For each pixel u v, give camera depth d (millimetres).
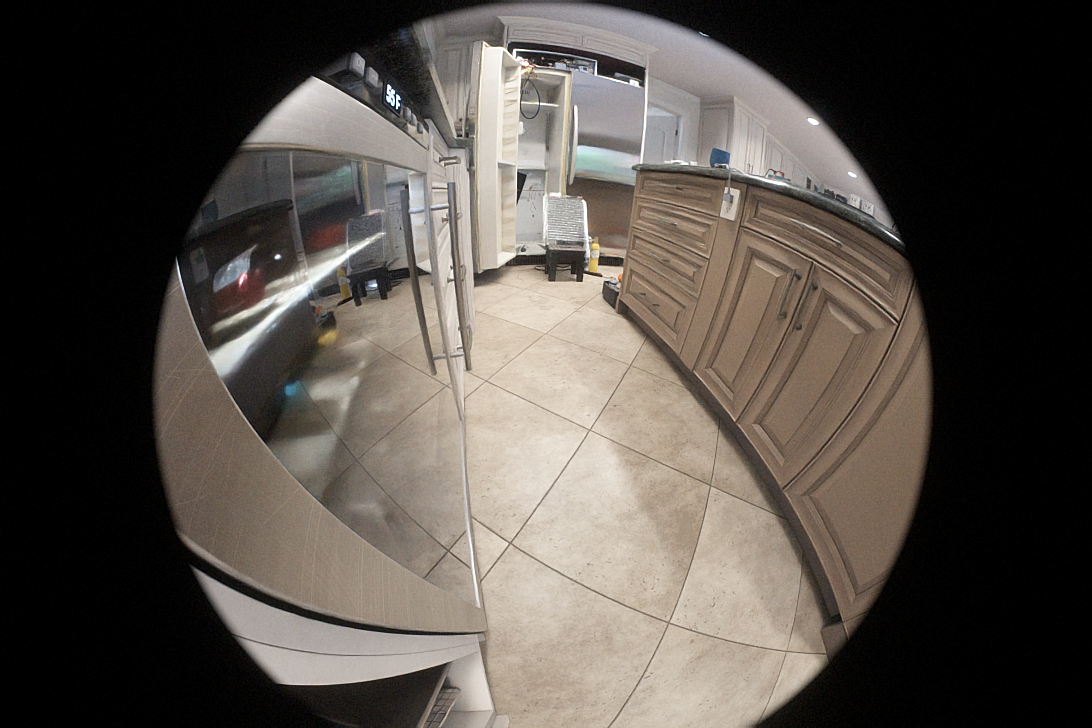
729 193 582
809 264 424
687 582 533
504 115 1255
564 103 1342
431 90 183
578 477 784
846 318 357
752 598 457
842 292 348
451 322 751
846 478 371
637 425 943
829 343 423
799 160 1725
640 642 430
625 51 889
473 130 1099
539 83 1285
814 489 483
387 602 110
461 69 1080
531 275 2091
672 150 2229
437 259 505
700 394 1088
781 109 838
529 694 340
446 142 536
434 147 422
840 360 394
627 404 1022
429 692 210
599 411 989
